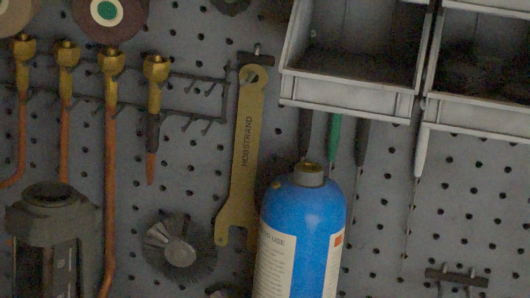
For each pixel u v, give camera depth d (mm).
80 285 783
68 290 775
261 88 1011
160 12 1012
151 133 1028
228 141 1047
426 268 1058
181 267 1085
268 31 1000
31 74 1060
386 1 956
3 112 1081
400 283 1070
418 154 1003
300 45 927
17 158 1069
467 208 1028
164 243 1080
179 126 1051
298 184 986
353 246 1053
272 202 984
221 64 1020
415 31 962
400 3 955
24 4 989
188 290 1117
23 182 1106
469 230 1035
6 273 1157
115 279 1129
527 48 949
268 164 1049
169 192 1080
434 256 1052
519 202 1016
